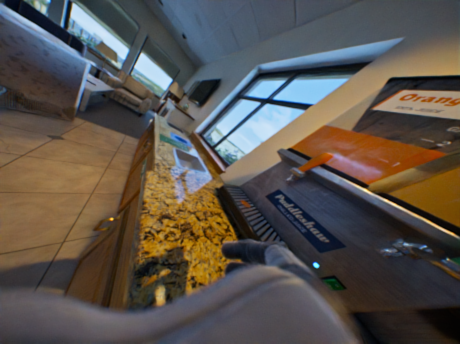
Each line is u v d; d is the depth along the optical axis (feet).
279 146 2.335
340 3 2.626
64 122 3.658
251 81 4.624
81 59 2.880
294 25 3.536
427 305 0.498
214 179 2.665
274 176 1.157
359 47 2.111
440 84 0.568
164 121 4.369
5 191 1.781
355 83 1.893
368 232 0.667
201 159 3.329
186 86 11.886
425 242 0.464
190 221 0.632
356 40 2.168
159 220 0.524
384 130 0.946
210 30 6.106
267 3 3.511
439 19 1.544
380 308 0.561
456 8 1.482
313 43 2.842
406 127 0.820
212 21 5.502
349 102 1.842
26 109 3.077
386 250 0.521
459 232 0.401
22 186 1.938
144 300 0.311
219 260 0.549
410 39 1.658
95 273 0.804
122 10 8.084
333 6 2.729
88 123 4.358
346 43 2.275
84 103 4.560
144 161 2.494
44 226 1.741
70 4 7.310
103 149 3.760
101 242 1.121
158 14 8.145
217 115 5.350
